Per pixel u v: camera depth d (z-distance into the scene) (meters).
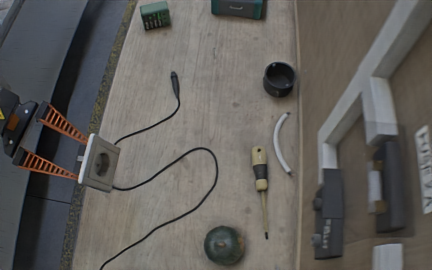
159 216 0.633
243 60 0.790
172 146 0.696
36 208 1.460
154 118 0.723
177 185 0.660
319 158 0.384
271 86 0.715
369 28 0.289
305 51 0.587
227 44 0.811
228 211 0.639
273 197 0.651
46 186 1.510
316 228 0.368
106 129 0.712
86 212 0.633
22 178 1.285
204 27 0.835
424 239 0.169
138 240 0.612
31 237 1.397
